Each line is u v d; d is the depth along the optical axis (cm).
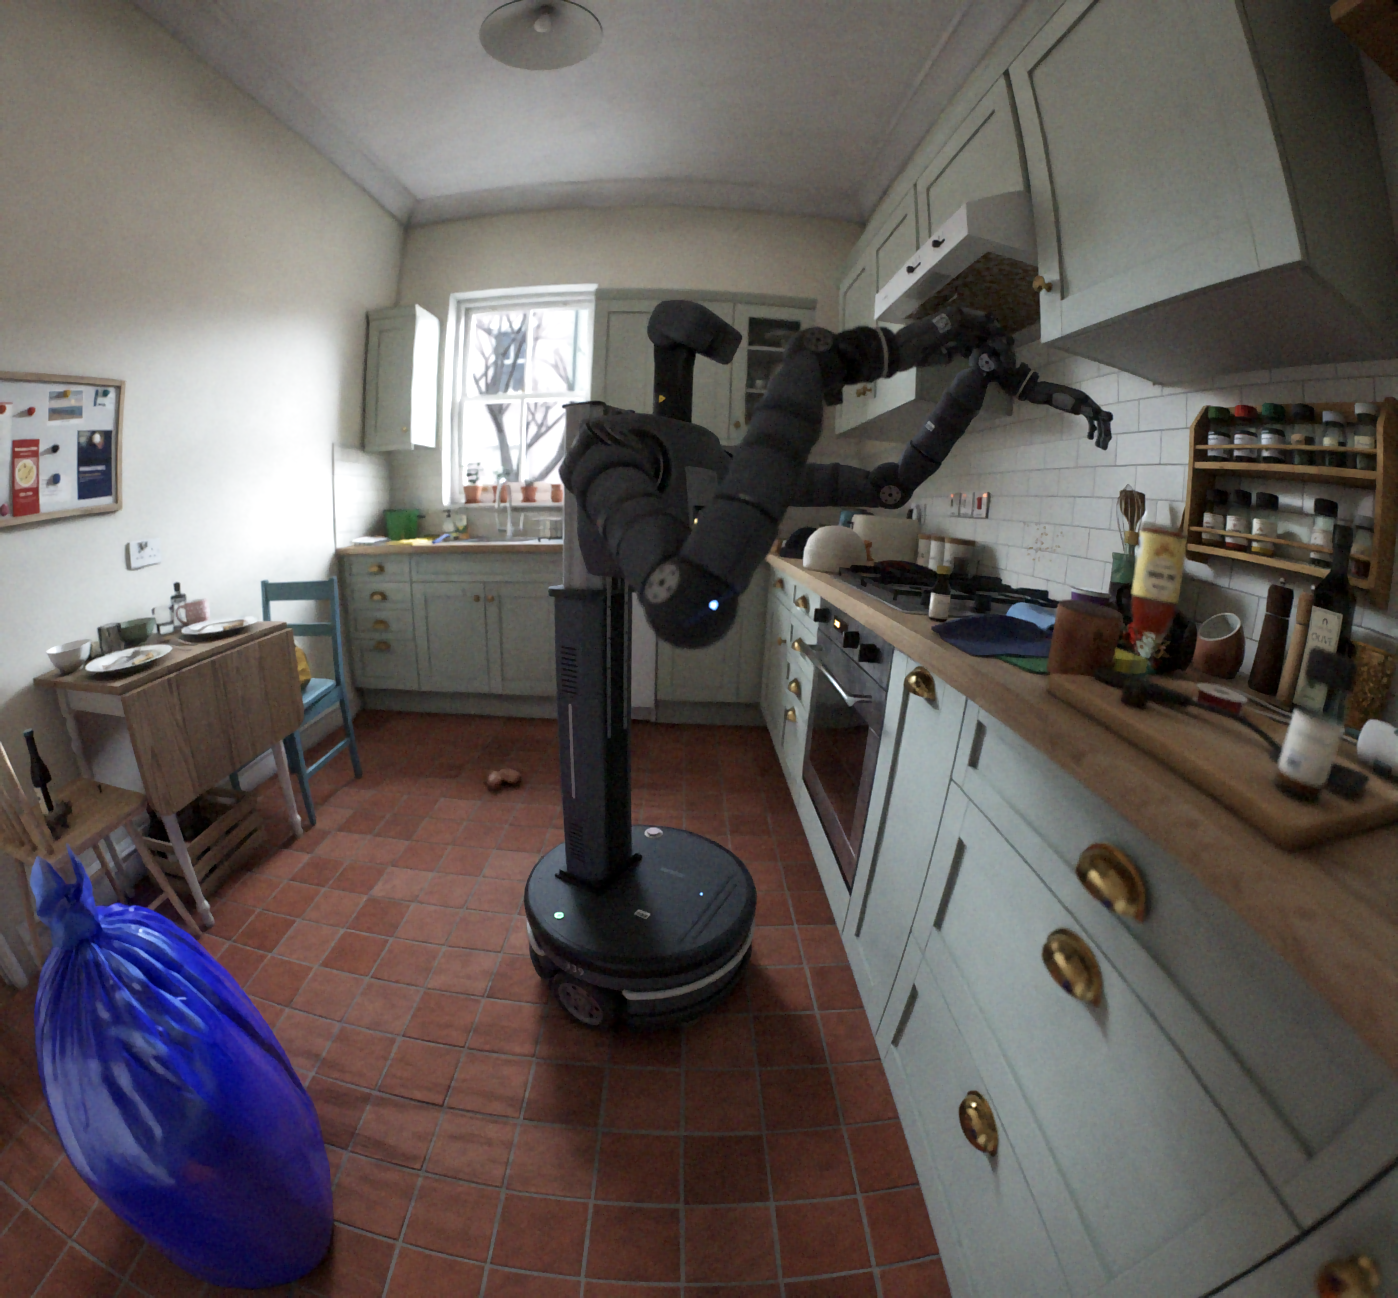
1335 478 42.8
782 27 115.6
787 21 111.8
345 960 118.1
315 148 149.4
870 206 241.1
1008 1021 53.6
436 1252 55.3
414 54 114.1
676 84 156.6
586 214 256.4
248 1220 36.5
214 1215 32.8
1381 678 34.7
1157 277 49.6
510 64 96.8
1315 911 17.1
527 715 288.1
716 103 170.1
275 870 146.5
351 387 242.2
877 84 142.6
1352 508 42.7
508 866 166.1
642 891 120.2
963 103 81.6
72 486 93.5
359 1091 83.6
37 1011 30.5
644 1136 84.7
